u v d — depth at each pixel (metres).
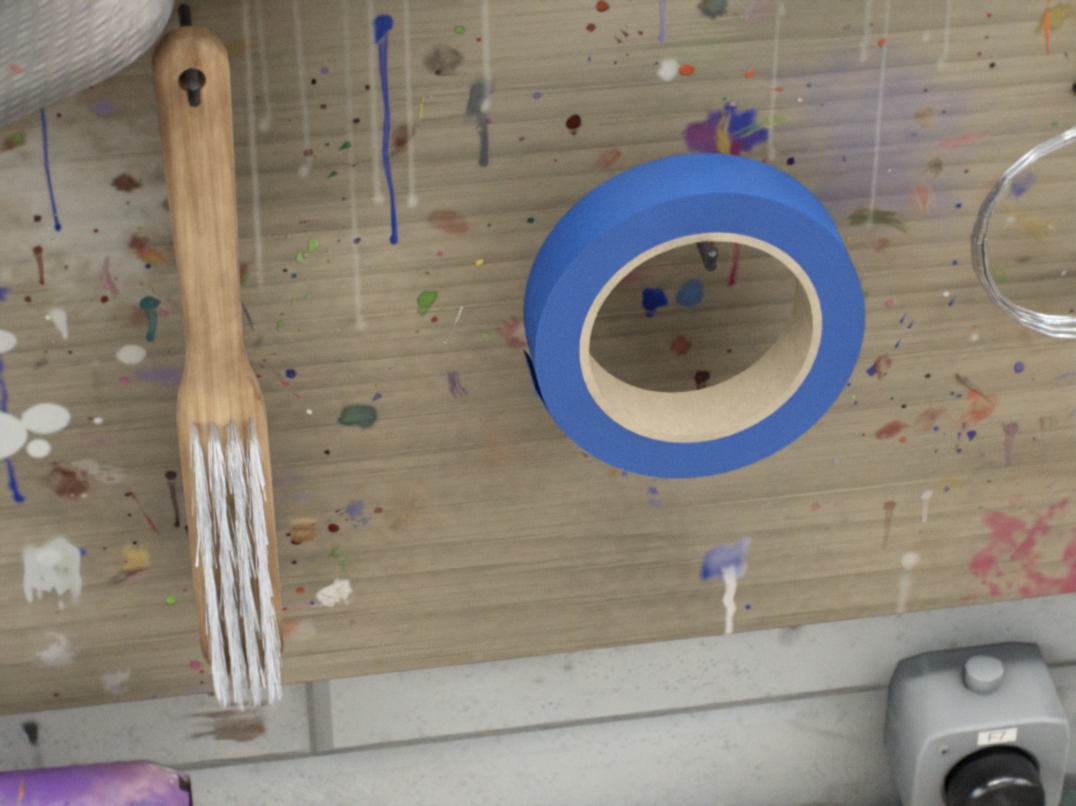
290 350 1.002
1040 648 1.209
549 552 1.081
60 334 0.982
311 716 1.172
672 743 1.209
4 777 1.055
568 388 0.965
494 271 0.995
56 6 0.787
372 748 1.189
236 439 0.955
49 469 1.018
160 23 0.804
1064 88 0.985
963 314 1.041
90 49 0.792
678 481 1.070
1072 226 1.024
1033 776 1.171
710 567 1.100
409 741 1.190
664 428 0.985
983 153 0.997
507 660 1.162
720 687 1.192
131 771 1.057
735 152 0.980
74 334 0.983
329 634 1.090
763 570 1.105
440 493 1.054
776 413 0.985
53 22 0.790
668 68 0.954
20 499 1.024
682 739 1.209
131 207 0.954
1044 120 0.992
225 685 1.098
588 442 0.979
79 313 0.978
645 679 1.182
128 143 0.938
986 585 1.130
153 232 0.962
